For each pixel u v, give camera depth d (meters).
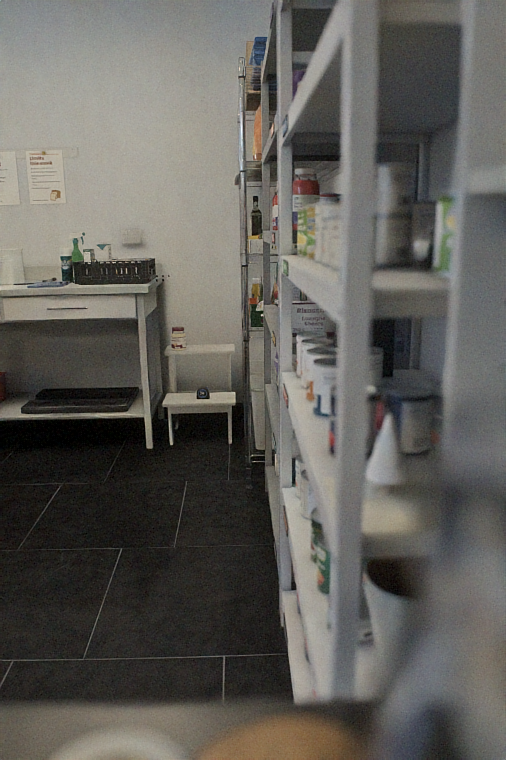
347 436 0.638
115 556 2.124
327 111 1.111
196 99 3.214
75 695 1.469
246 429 2.605
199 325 3.538
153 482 2.755
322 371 1.110
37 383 3.591
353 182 0.571
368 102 0.552
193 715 0.341
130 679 1.525
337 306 0.652
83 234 3.278
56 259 3.406
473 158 0.495
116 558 2.110
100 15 3.084
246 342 2.503
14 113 3.194
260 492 2.636
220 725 0.334
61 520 2.393
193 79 3.187
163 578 1.985
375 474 0.797
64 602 1.854
